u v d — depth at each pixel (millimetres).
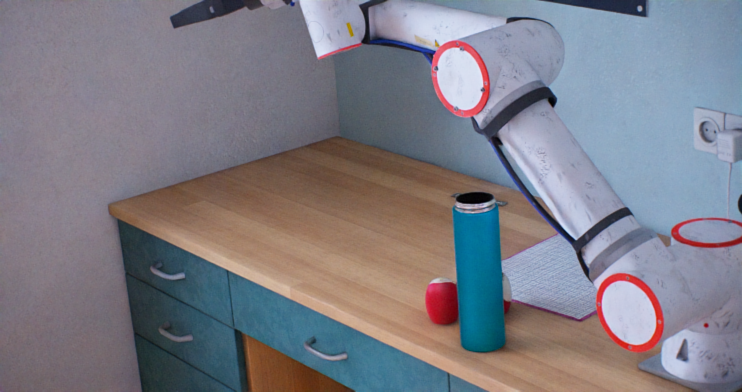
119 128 3176
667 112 2692
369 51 3378
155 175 3258
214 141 3337
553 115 2144
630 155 2796
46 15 3015
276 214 3035
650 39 2679
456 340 2384
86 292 3209
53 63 3047
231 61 3321
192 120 3288
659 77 2685
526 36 2198
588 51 2814
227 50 3308
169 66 3222
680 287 2037
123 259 3221
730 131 2539
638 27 2695
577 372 2241
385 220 2950
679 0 2600
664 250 2068
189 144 3296
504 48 2160
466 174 3210
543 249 2725
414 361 2418
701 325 2145
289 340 2730
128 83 3167
